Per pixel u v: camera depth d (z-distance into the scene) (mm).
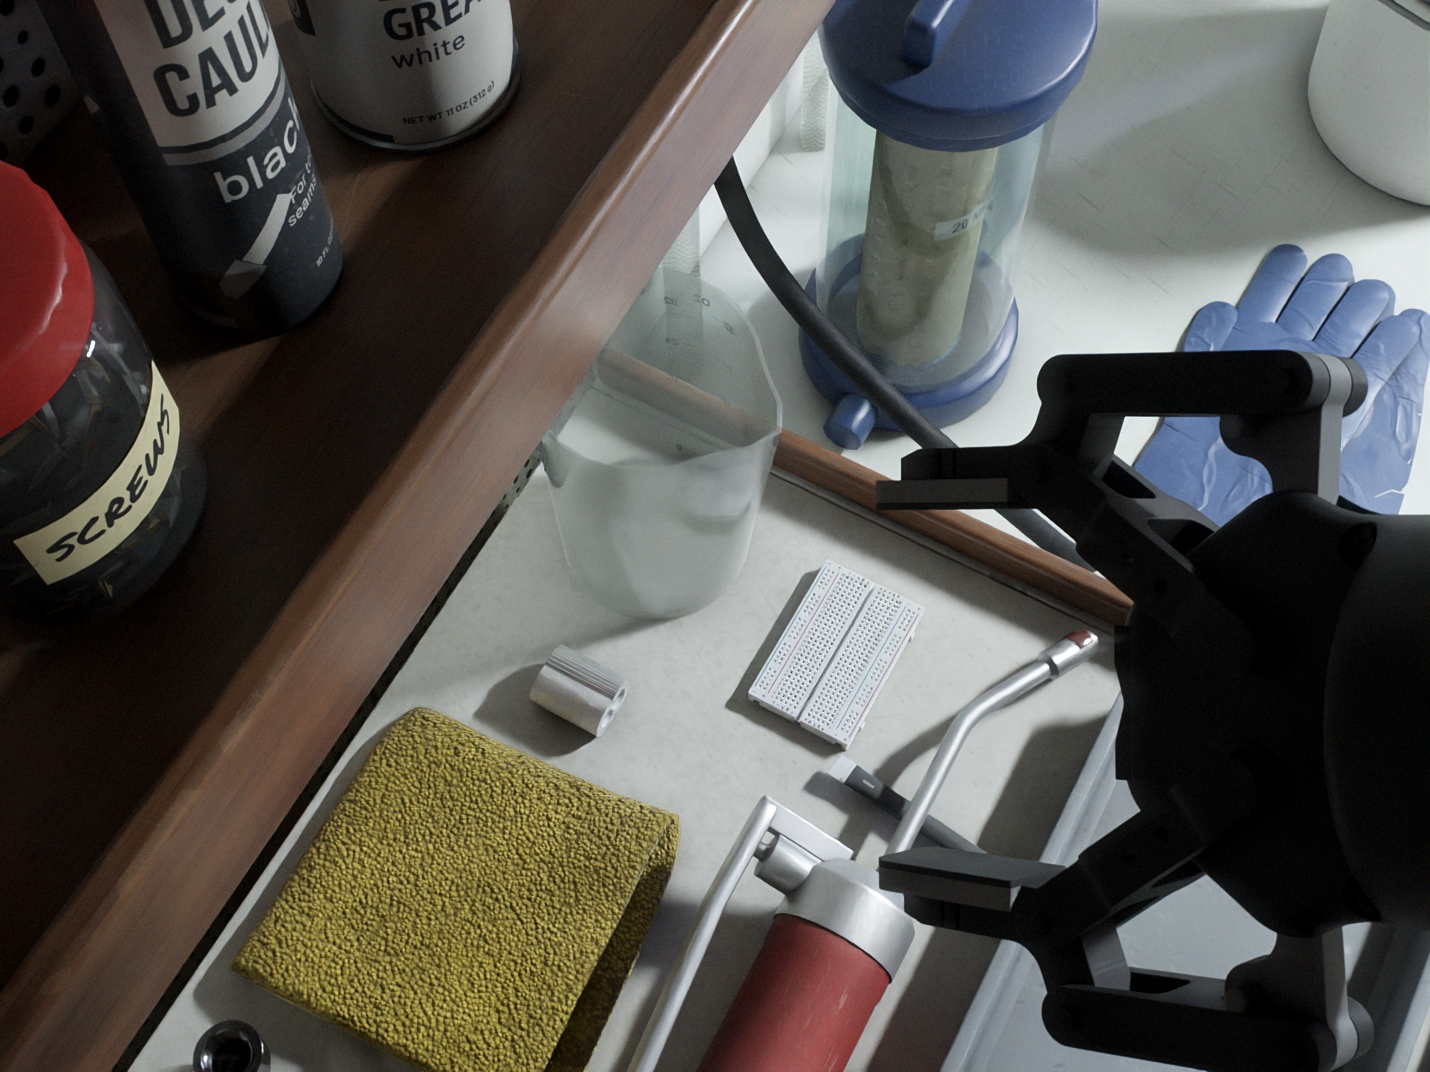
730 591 920
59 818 472
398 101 546
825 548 930
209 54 439
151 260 549
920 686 896
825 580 913
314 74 556
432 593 514
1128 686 369
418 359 534
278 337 537
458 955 822
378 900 834
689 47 535
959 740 853
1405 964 824
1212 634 347
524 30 590
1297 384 343
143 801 432
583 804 854
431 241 553
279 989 814
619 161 516
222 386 530
